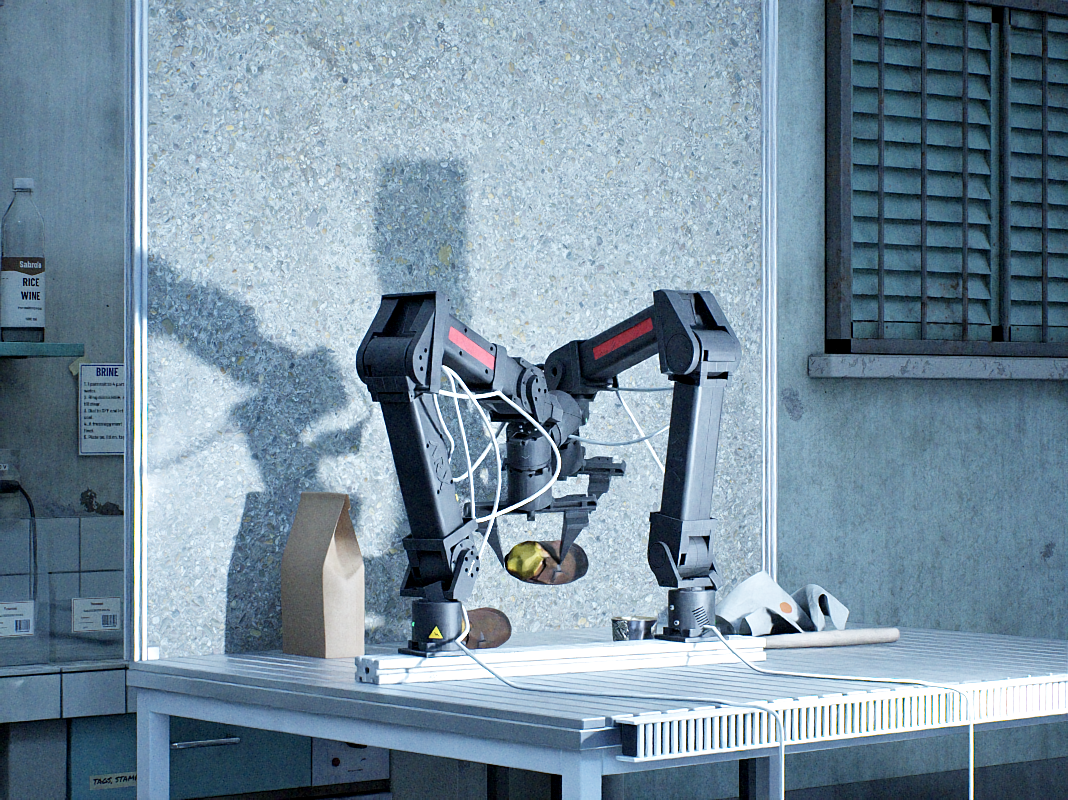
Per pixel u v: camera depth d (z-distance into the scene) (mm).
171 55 3661
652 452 3783
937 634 4036
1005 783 5850
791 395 5452
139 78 3611
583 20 4139
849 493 5554
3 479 4313
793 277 5456
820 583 5501
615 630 3811
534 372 3503
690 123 4284
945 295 5702
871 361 5494
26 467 4379
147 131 3637
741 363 4356
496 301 4027
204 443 3694
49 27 4407
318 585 3649
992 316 5791
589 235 4146
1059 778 5960
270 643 3763
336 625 3644
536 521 4076
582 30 4138
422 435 3309
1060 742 5962
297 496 3794
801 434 5469
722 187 4329
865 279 5568
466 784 4936
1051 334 5910
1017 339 5841
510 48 4046
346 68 3850
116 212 4484
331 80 3833
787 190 5446
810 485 5484
